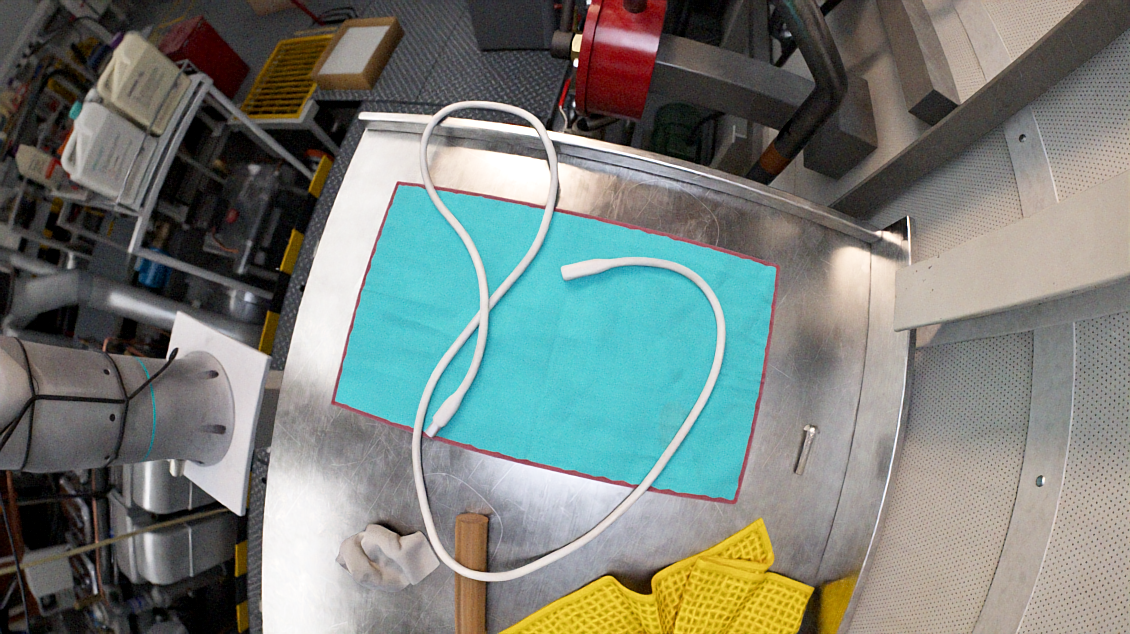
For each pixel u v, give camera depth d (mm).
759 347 326
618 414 319
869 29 370
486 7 1125
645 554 302
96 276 698
